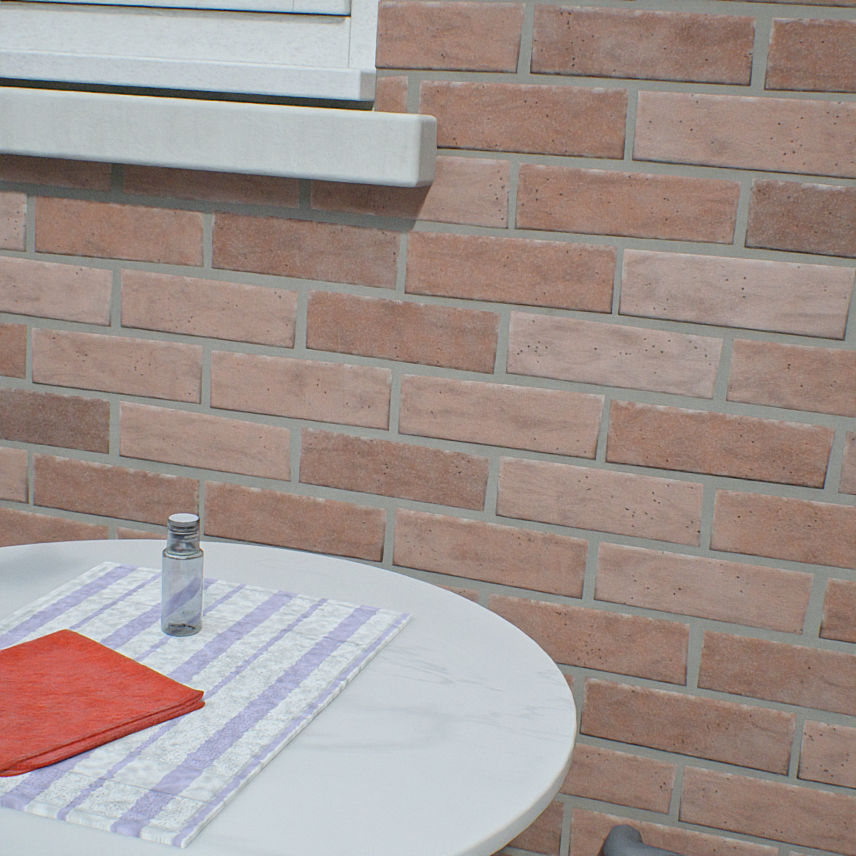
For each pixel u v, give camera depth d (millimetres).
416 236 1440
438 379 1465
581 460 1435
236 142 1425
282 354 1519
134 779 930
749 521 1390
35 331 1609
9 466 1659
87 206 1557
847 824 1419
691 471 1398
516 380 1440
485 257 1421
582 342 1407
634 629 1450
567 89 1361
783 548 1384
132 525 1624
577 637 1472
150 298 1553
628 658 1458
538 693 1120
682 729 1454
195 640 1171
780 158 1310
